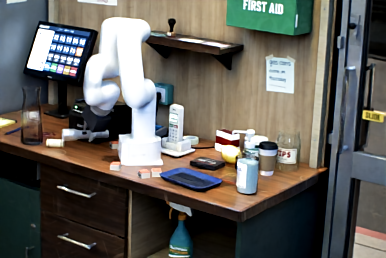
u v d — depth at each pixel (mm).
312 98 3054
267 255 2882
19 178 3240
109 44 2978
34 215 3242
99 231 3055
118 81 3569
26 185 3265
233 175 2955
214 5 3219
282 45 3083
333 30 2953
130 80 2887
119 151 3093
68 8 3654
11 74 3622
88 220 3076
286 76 3099
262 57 3142
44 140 3276
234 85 3238
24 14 3613
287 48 3074
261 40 3130
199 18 3271
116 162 2993
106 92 3019
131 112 3361
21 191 3258
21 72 3665
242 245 2737
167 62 3401
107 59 2990
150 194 2853
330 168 3021
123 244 2999
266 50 3126
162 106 3459
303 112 3087
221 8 3204
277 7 2929
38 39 3616
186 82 3366
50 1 3666
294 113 3110
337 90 2945
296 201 2971
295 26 2909
